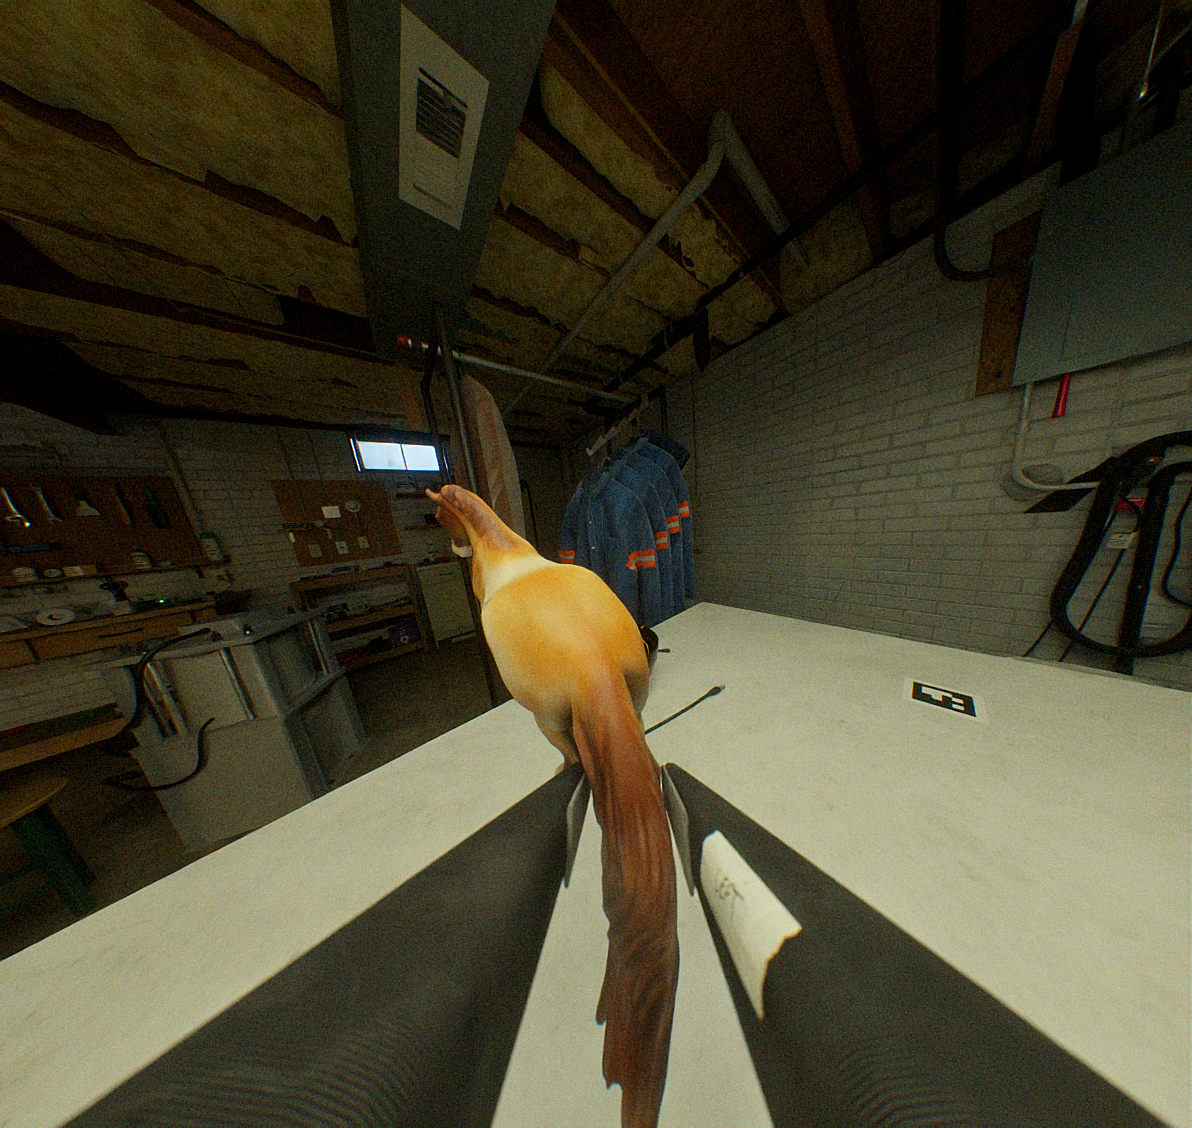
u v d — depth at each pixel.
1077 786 0.306
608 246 1.116
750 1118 0.159
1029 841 0.265
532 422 2.885
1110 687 0.436
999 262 1.070
